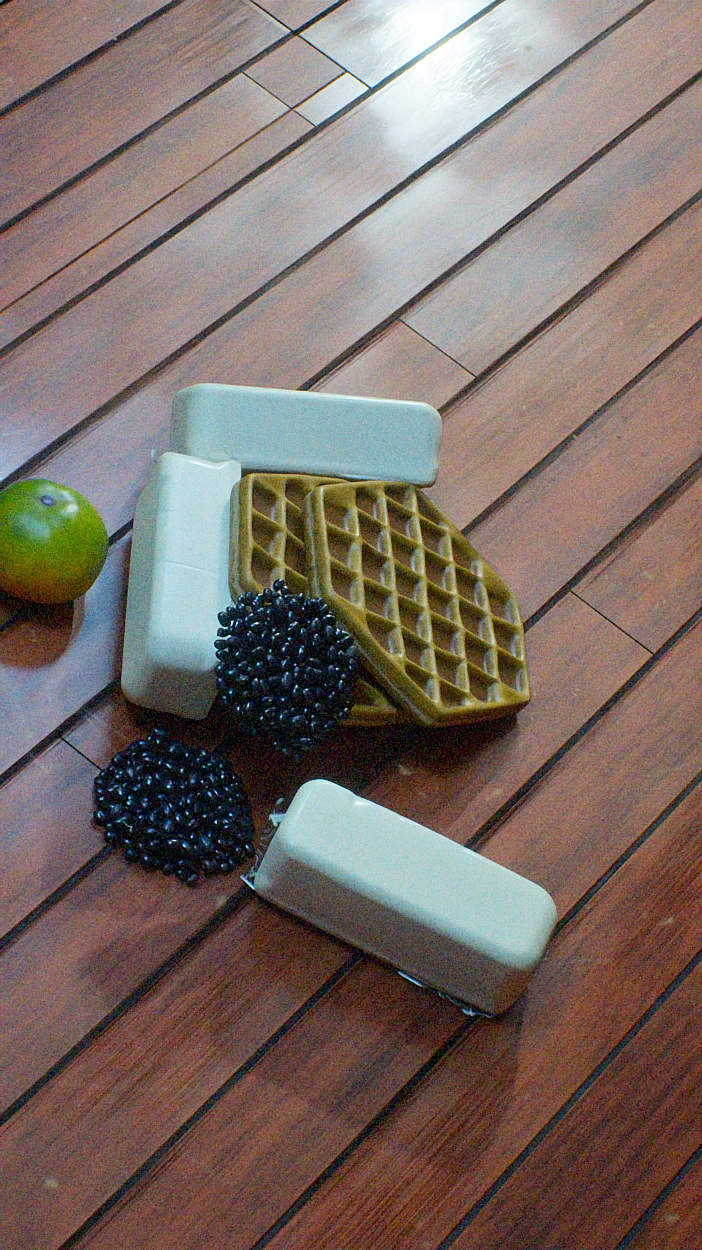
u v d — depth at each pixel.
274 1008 1.963
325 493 2.116
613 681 2.208
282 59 2.508
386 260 2.402
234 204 2.392
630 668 2.220
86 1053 1.906
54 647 2.086
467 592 2.180
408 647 2.097
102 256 2.319
